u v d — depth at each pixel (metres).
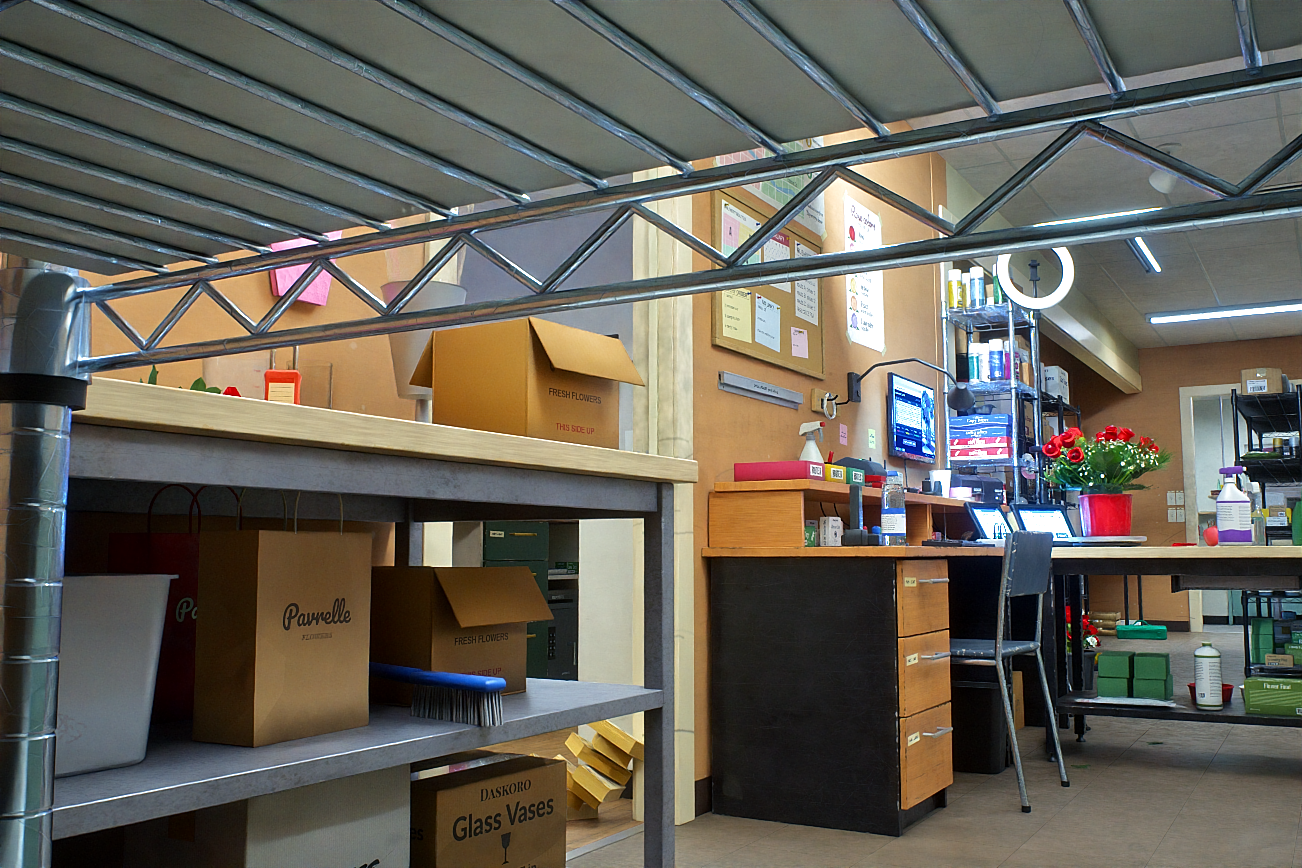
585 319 6.745
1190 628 10.780
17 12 0.208
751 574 3.335
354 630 1.500
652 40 0.221
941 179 5.764
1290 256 7.721
